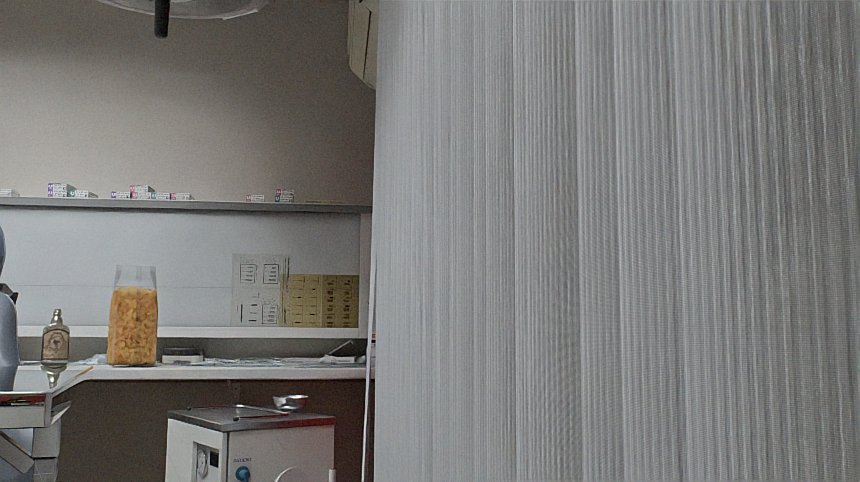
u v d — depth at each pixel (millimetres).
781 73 192
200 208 3032
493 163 512
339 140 3269
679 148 225
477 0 573
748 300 197
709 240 210
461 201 635
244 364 2837
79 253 2986
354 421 3138
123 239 3011
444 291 740
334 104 3285
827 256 179
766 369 190
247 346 3126
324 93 3286
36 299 2948
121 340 2674
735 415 198
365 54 2778
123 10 3232
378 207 1903
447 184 747
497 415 489
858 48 177
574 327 357
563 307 364
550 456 366
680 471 236
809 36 187
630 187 266
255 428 2206
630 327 263
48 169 3121
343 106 3288
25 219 2979
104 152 3154
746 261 198
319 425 2330
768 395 189
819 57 184
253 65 3266
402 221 1220
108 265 2993
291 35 3300
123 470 3017
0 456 1004
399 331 1267
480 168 553
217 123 3220
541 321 379
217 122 3220
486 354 512
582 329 311
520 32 439
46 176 3117
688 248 219
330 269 3087
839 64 180
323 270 3083
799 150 187
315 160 3247
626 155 270
